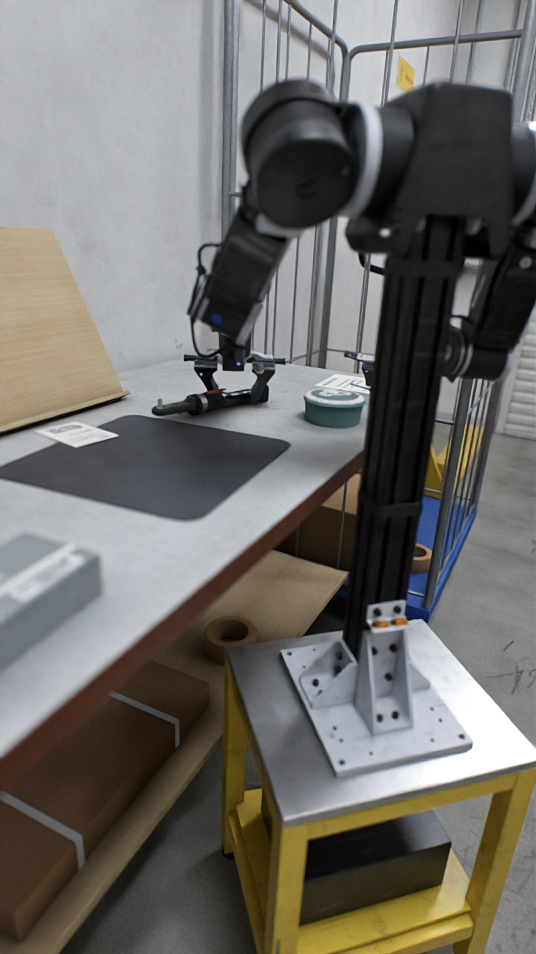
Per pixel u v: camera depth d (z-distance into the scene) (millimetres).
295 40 1732
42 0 991
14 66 971
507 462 3282
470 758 770
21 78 987
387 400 695
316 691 849
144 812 908
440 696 874
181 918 1010
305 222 588
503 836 820
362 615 792
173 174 1379
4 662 416
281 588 1512
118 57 1160
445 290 645
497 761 767
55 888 780
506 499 2790
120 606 495
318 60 1881
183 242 1467
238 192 1493
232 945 975
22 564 474
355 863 858
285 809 688
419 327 646
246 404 1119
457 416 1409
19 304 968
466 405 1399
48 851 788
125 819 896
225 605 1430
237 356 955
